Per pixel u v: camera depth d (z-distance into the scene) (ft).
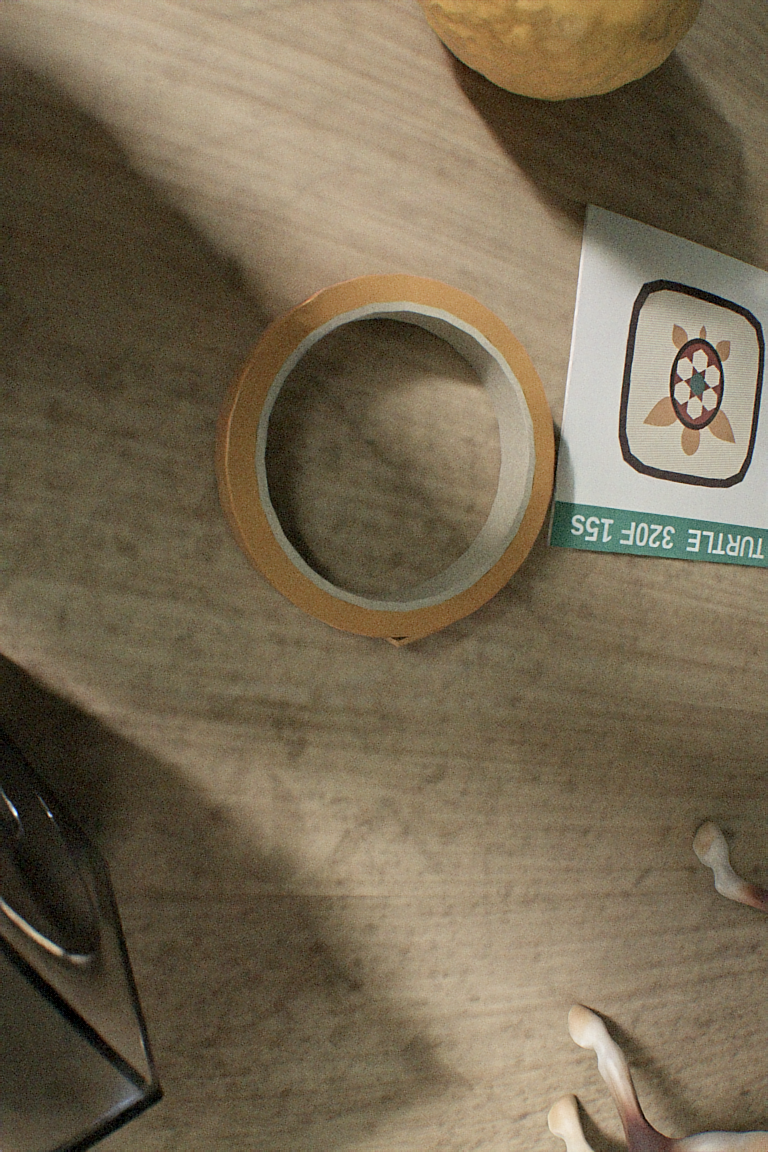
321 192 0.552
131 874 0.575
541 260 0.635
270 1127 0.664
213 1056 0.628
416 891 0.684
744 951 0.907
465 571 0.619
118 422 0.522
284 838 0.623
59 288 0.491
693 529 0.745
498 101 0.596
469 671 0.669
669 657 0.763
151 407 0.529
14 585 0.510
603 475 0.690
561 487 0.673
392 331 0.592
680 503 0.733
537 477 0.617
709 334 0.717
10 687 0.519
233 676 0.584
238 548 0.571
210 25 0.498
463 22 0.484
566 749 0.727
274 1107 0.662
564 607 0.699
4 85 0.452
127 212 0.500
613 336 0.671
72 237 0.489
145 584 0.547
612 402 0.682
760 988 0.939
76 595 0.529
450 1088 0.744
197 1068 0.624
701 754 0.807
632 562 0.724
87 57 0.470
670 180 0.677
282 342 0.518
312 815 0.630
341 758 0.632
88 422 0.514
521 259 0.627
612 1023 0.827
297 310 0.519
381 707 0.640
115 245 0.501
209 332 0.537
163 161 0.504
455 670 0.663
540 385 0.605
